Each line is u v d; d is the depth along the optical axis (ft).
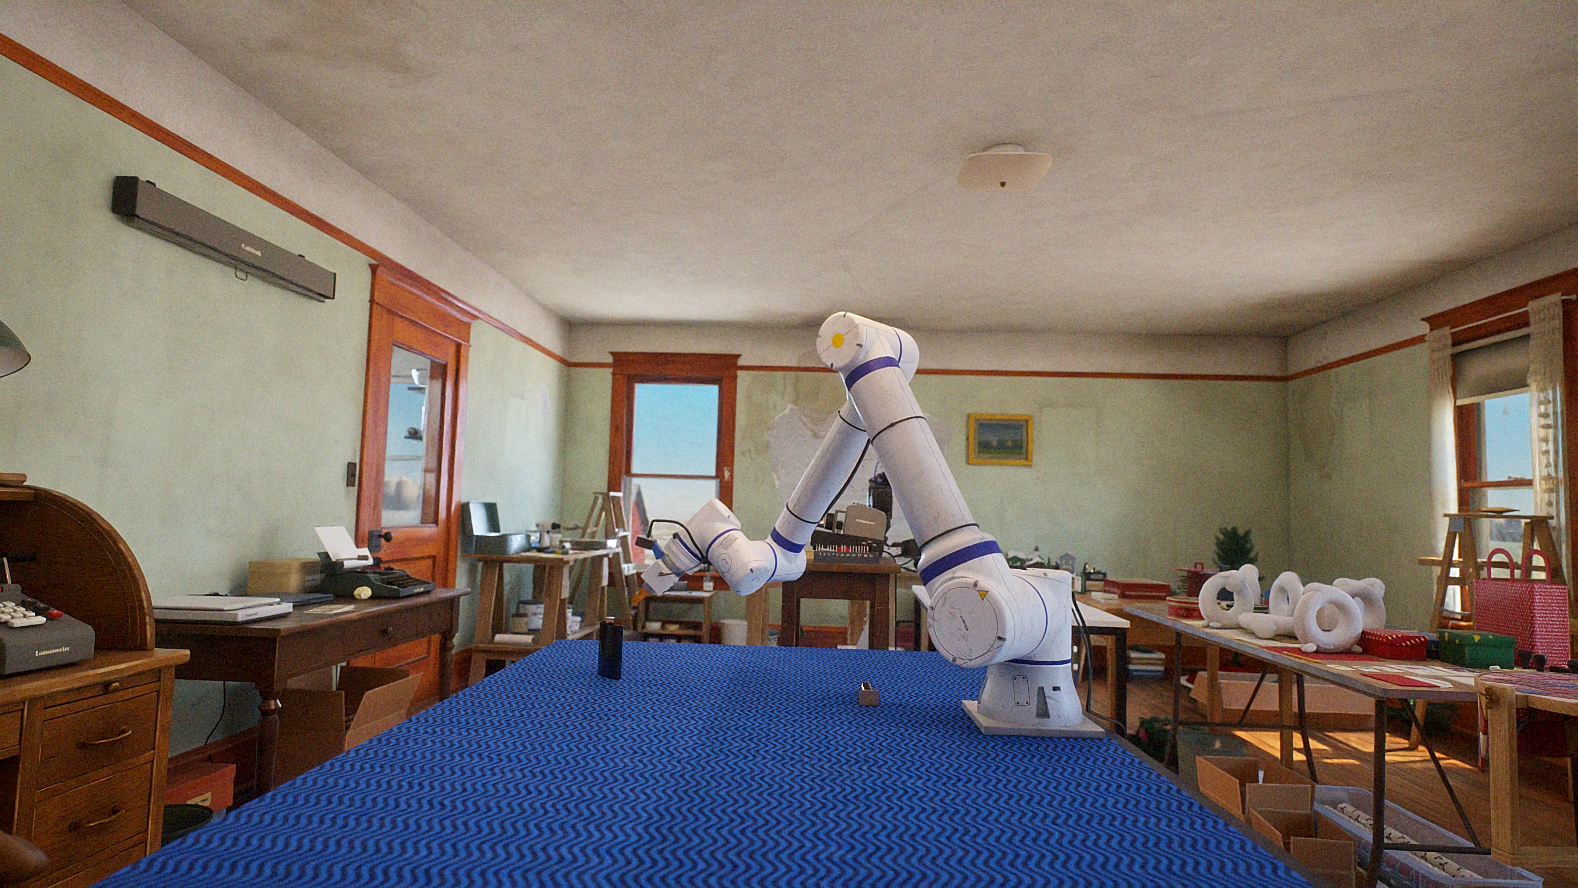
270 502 11.334
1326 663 7.749
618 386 23.525
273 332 11.307
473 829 3.504
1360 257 15.897
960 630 5.012
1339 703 15.777
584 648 8.047
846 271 17.828
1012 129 11.105
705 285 19.277
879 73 9.797
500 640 17.018
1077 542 22.566
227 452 10.507
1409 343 17.727
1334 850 8.208
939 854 3.390
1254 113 10.478
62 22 8.146
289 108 11.125
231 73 10.249
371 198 13.584
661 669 7.112
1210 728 15.085
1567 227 13.995
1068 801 4.077
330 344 12.585
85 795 5.586
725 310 21.629
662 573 6.500
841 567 8.885
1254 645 8.780
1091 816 3.879
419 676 11.517
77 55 8.314
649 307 21.551
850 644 16.513
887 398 5.592
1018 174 11.520
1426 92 9.854
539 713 5.486
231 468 10.584
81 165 8.389
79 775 5.550
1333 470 20.380
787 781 4.252
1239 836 3.685
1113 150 11.640
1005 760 4.737
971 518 5.344
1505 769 5.232
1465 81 9.588
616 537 21.745
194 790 8.556
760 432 23.271
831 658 7.904
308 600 9.836
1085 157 11.892
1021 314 21.111
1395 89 9.808
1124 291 18.726
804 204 14.029
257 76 10.304
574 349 23.745
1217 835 3.689
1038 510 22.686
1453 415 16.536
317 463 12.342
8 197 7.662
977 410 22.977
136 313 9.091
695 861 3.252
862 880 3.127
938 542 5.237
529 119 11.234
